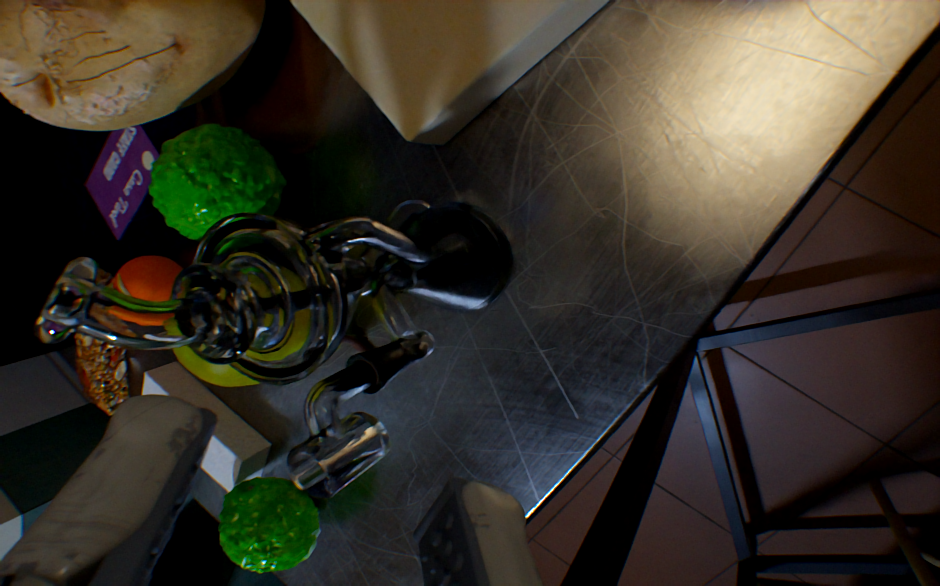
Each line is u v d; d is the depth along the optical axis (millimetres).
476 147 211
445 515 82
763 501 1115
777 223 168
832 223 933
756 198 169
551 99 193
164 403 71
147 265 291
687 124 174
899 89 833
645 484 550
